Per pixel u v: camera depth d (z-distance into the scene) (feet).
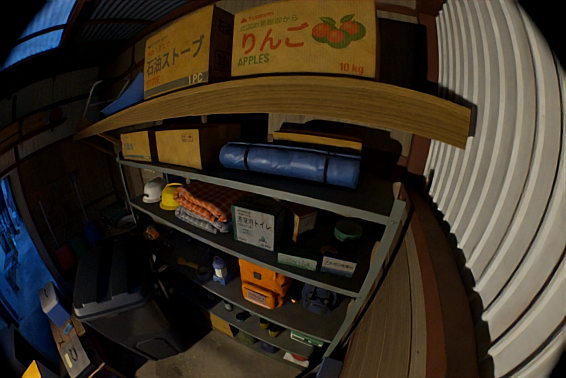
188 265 4.526
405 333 1.135
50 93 2.941
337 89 1.088
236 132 3.169
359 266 2.755
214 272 4.528
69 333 2.619
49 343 2.263
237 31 1.412
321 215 3.820
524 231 0.441
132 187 7.155
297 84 1.175
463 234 1.122
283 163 2.257
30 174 3.154
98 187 7.261
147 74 2.052
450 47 1.157
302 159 2.179
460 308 0.754
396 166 2.812
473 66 0.800
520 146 0.474
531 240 0.371
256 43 1.416
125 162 3.581
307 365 4.513
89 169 6.509
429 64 1.701
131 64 4.187
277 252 3.008
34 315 2.631
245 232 3.059
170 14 2.710
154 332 3.424
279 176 2.551
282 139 2.519
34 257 5.533
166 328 3.581
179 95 1.626
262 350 5.014
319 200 1.992
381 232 3.410
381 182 2.604
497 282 0.587
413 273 1.485
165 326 3.531
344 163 2.036
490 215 0.787
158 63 1.902
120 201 8.767
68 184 5.475
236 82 1.346
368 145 2.880
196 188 3.466
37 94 2.188
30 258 5.233
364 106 1.067
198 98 1.543
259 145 2.457
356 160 2.038
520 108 0.385
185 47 1.668
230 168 2.705
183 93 1.596
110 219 6.889
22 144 2.340
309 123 3.135
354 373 1.841
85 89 4.836
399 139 2.608
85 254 3.094
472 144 1.122
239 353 5.104
